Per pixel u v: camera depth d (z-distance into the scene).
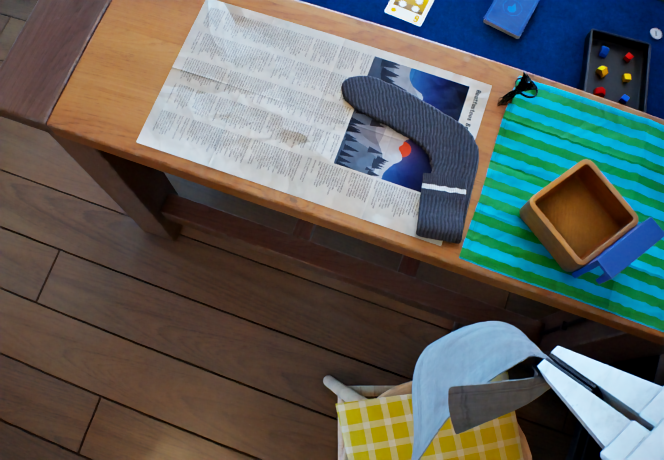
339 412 1.042
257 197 0.839
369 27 0.897
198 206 1.421
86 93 0.878
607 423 0.288
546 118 0.856
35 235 1.620
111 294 1.577
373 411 1.032
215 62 0.886
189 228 1.617
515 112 0.858
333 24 0.899
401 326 1.545
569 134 0.850
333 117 0.861
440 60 0.882
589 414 0.296
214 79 0.879
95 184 1.652
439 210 0.812
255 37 0.895
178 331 1.551
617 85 0.968
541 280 0.799
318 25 0.899
